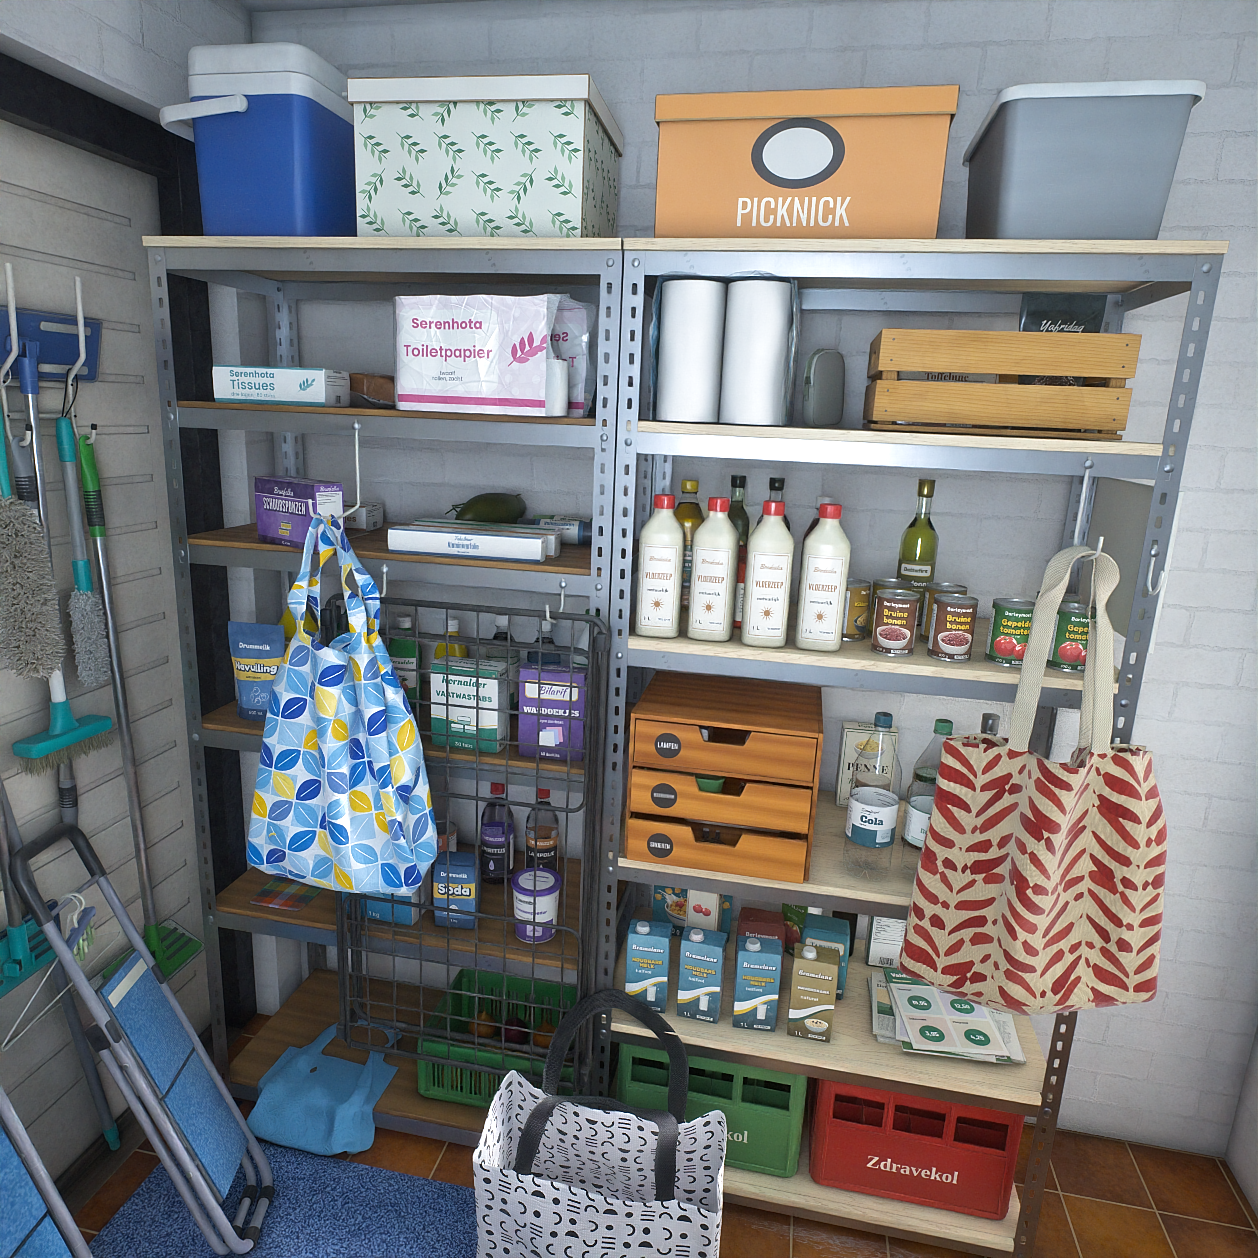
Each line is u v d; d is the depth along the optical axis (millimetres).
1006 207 1394
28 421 1614
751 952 1799
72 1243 1498
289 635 2054
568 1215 1541
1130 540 1599
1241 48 1634
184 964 2078
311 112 1606
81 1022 1881
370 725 1601
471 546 1707
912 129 1386
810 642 1607
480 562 1688
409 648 2012
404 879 1656
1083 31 1677
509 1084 1778
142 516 1969
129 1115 2082
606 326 1534
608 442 1580
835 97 1394
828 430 1488
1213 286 1339
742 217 1470
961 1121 2009
